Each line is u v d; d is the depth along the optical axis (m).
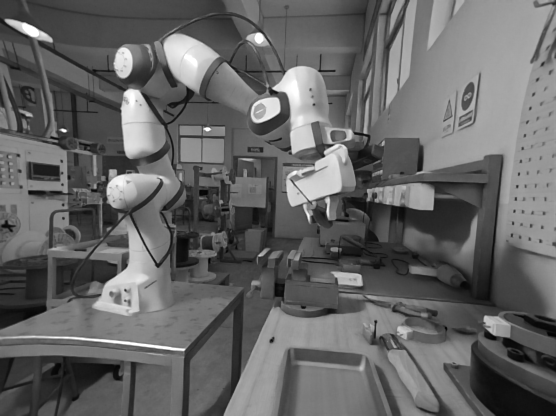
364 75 6.190
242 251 5.576
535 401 0.470
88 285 2.158
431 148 1.775
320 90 0.606
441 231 1.560
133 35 6.513
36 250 2.791
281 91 0.621
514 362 0.492
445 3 1.939
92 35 6.626
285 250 6.204
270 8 5.838
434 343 0.751
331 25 5.981
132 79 0.750
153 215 0.834
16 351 0.727
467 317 0.928
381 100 4.170
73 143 5.834
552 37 0.910
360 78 6.354
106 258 1.794
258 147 7.680
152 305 0.858
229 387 1.852
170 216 8.994
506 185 1.036
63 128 10.916
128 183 0.772
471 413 0.528
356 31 5.930
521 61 1.038
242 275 4.261
